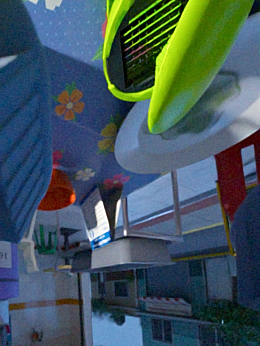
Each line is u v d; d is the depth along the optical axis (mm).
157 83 112
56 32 165
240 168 589
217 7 91
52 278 4355
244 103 236
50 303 4285
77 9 152
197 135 285
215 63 115
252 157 1430
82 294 4019
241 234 53
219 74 200
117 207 436
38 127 51
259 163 562
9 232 55
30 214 61
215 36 100
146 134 279
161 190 1891
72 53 181
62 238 3690
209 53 106
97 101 230
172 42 98
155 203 2207
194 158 323
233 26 103
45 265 4287
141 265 1090
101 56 184
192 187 1859
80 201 509
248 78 206
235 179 601
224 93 221
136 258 792
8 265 620
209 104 235
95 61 188
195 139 293
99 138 289
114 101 231
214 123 264
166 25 126
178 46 99
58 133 276
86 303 4046
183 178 1685
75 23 160
